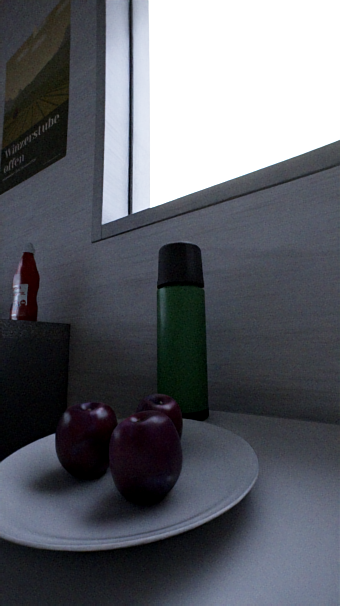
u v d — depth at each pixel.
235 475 0.180
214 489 0.168
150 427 0.163
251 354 0.424
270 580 0.116
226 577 0.118
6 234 0.919
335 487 0.187
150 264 0.558
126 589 0.113
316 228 0.396
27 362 0.564
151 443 0.157
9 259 0.885
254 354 0.422
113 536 0.126
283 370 0.396
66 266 0.712
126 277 0.589
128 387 0.548
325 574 0.120
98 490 0.176
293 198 0.419
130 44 0.832
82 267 0.676
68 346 0.658
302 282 0.397
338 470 0.211
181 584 0.115
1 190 0.979
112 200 0.691
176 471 0.164
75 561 0.128
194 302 0.368
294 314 0.398
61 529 0.134
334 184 0.391
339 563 0.125
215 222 0.489
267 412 0.400
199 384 0.353
